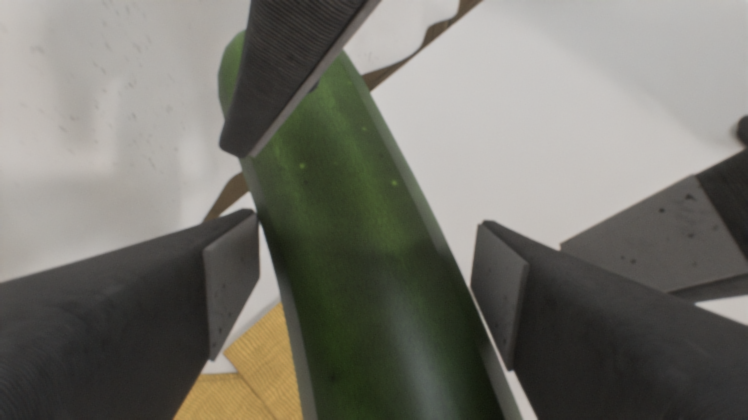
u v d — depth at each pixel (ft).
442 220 1.198
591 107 1.481
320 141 0.288
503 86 1.524
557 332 0.192
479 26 1.721
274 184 0.292
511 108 1.462
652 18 1.801
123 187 0.898
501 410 0.238
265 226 0.306
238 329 1.007
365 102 0.317
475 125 1.410
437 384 0.232
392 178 0.294
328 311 0.256
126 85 0.782
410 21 1.468
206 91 0.988
